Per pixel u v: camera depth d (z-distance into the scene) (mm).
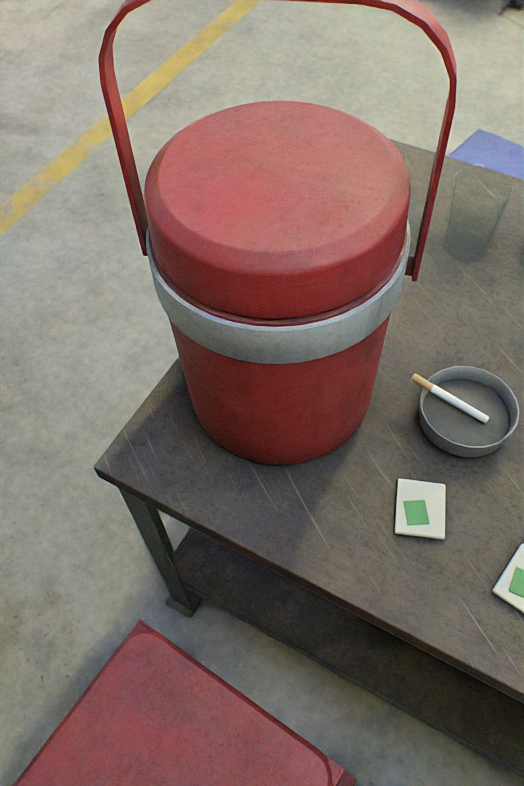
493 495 625
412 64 1869
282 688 960
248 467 649
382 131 1696
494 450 645
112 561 1076
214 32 1999
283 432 588
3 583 1060
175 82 1852
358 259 435
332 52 1916
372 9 2052
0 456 1192
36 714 949
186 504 629
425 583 580
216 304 460
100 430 1216
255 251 425
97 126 1745
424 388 663
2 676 980
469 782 885
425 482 628
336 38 1960
